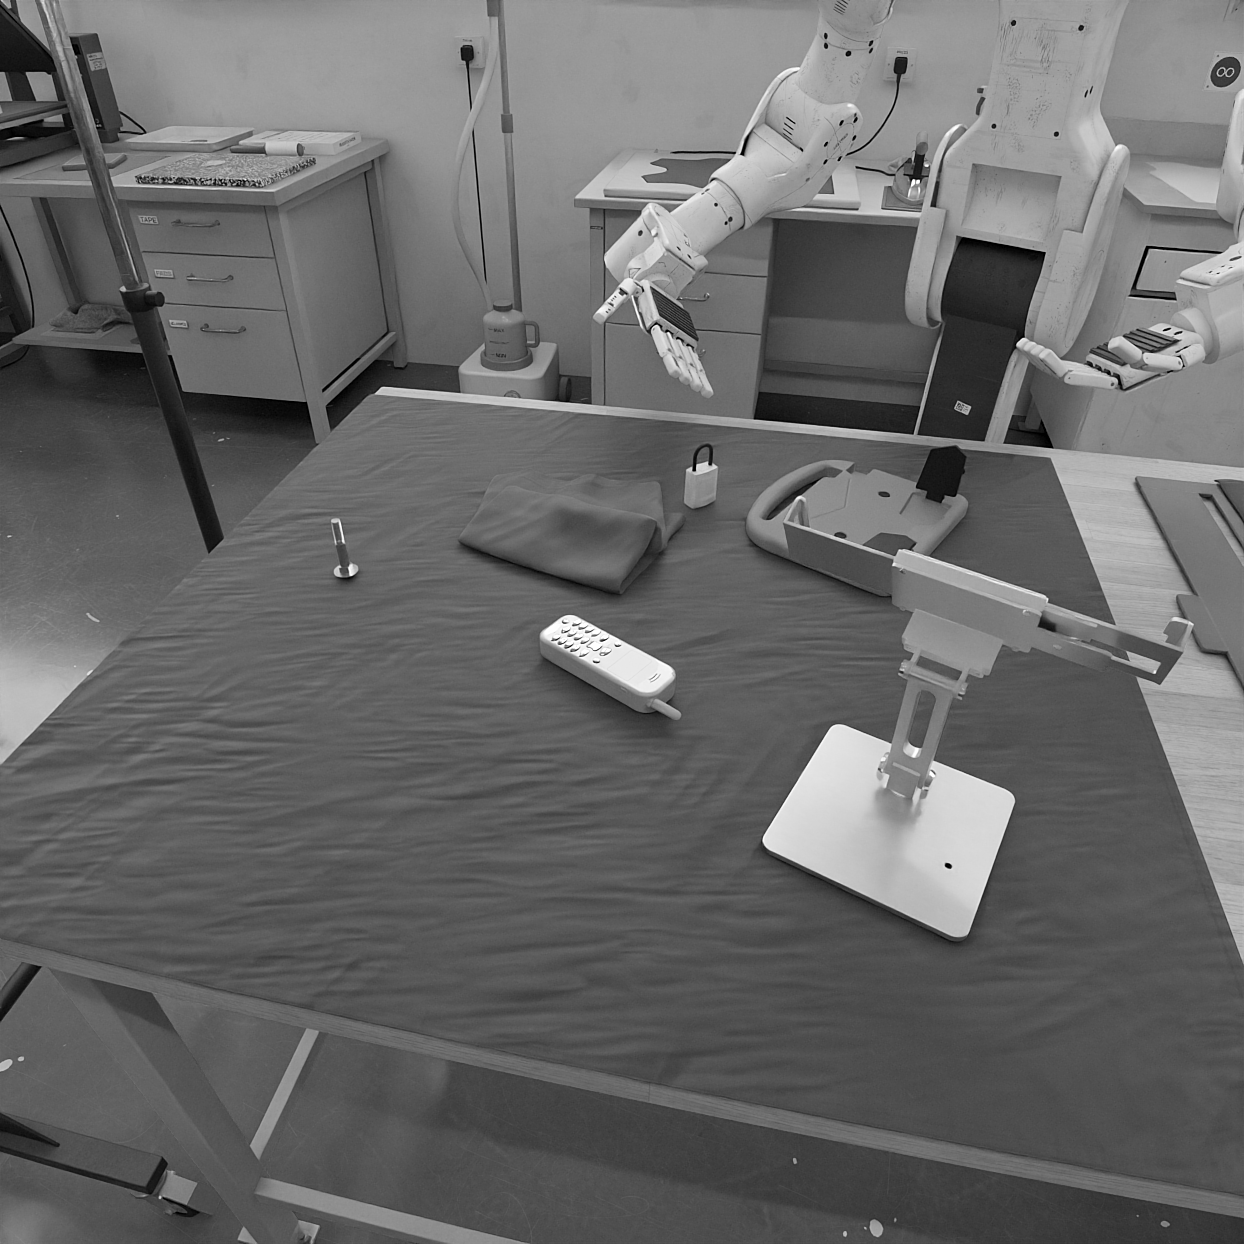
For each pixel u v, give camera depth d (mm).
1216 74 2409
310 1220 1162
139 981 587
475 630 845
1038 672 799
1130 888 617
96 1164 1096
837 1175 1208
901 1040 533
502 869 631
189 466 1368
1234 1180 468
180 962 572
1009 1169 502
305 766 707
